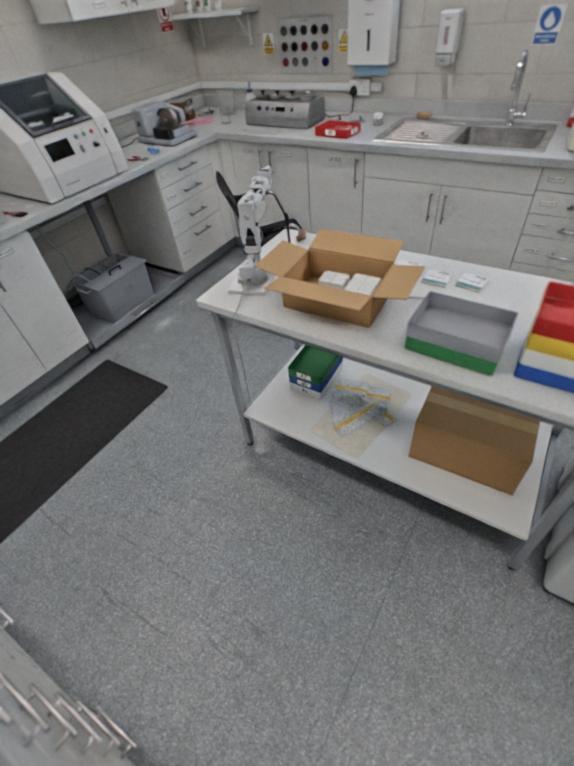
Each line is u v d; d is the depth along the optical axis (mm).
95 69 2651
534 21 2152
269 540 1673
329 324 1258
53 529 1792
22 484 1963
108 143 2251
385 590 1501
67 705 989
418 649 1364
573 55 2157
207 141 2806
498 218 2282
